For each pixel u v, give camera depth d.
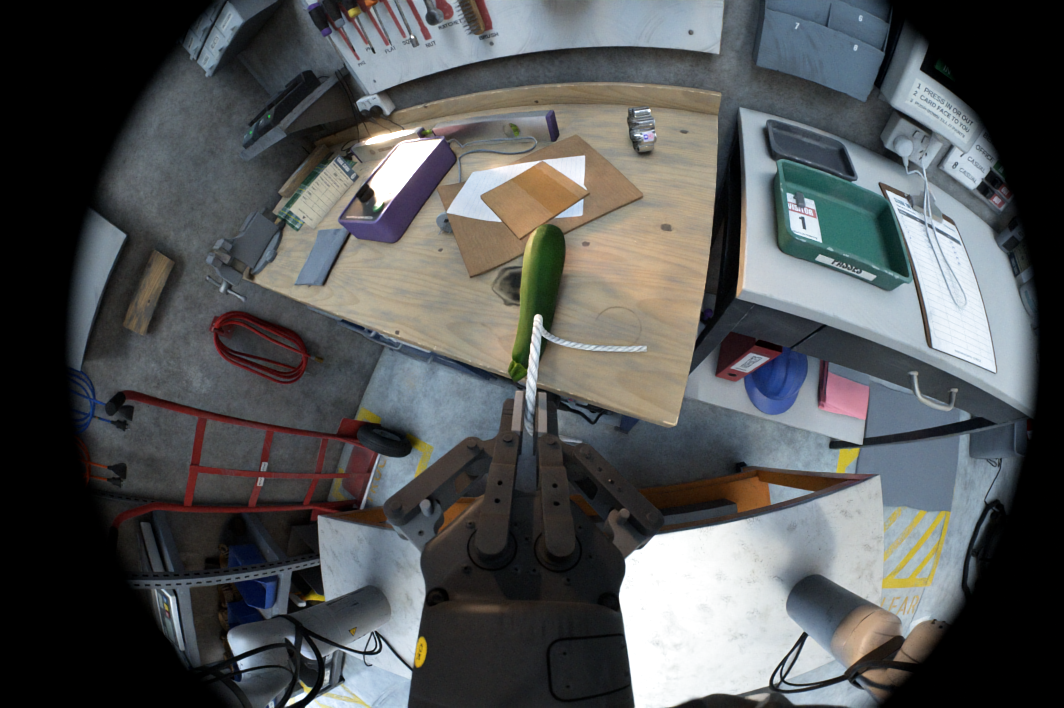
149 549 0.279
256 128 0.485
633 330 0.323
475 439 0.146
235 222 0.656
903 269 0.216
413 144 0.491
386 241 0.466
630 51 0.385
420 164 0.445
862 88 0.207
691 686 0.280
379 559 0.467
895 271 0.231
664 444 1.075
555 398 0.406
